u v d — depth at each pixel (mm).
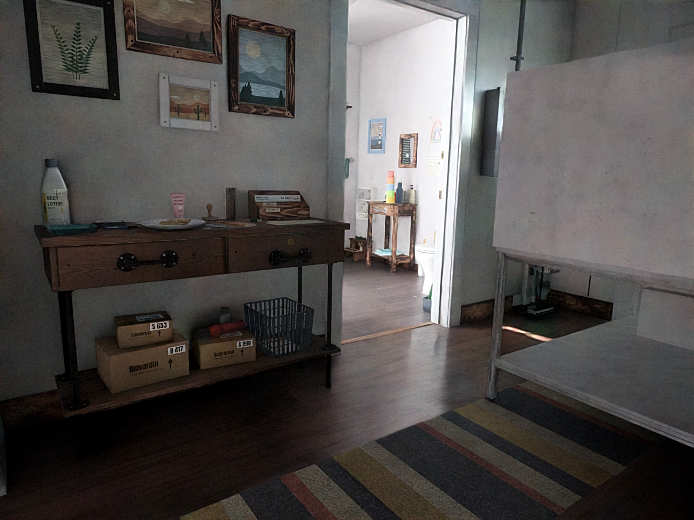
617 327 2676
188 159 2113
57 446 1791
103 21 1834
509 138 1990
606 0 3415
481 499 1550
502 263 2105
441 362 2697
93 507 1473
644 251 1602
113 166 1942
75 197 1881
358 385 2375
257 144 2292
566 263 1860
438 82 4775
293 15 2293
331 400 2210
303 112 2408
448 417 2074
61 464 1683
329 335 2284
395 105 5320
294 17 2298
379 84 5510
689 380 1980
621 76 1612
